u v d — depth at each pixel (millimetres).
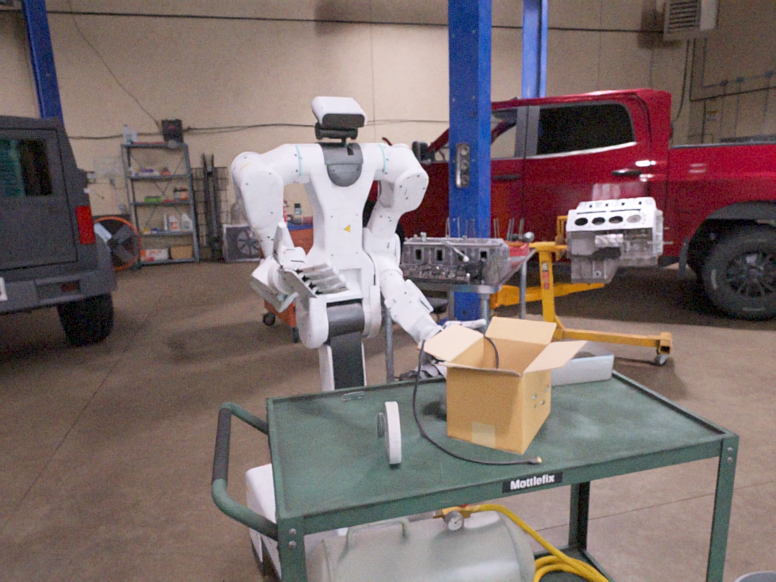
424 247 2758
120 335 5025
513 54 10201
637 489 2387
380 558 1272
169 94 8900
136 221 9146
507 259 2718
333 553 1281
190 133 9098
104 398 3583
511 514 1392
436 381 1427
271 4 9004
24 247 3889
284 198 9696
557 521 2191
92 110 8673
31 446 2963
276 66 9217
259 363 4150
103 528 2243
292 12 9108
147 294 6775
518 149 5316
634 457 1026
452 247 2579
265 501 1745
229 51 8991
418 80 9859
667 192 4816
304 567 893
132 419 3255
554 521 2191
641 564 1941
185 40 8798
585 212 3892
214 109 9114
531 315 5231
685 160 4736
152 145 8570
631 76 10897
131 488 2527
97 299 4532
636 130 4905
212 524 2245
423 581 1254
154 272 8355
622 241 3735
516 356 1239
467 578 1275
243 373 3952
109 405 3469
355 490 956
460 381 1089
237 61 9052
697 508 2243
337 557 1269
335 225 1485
